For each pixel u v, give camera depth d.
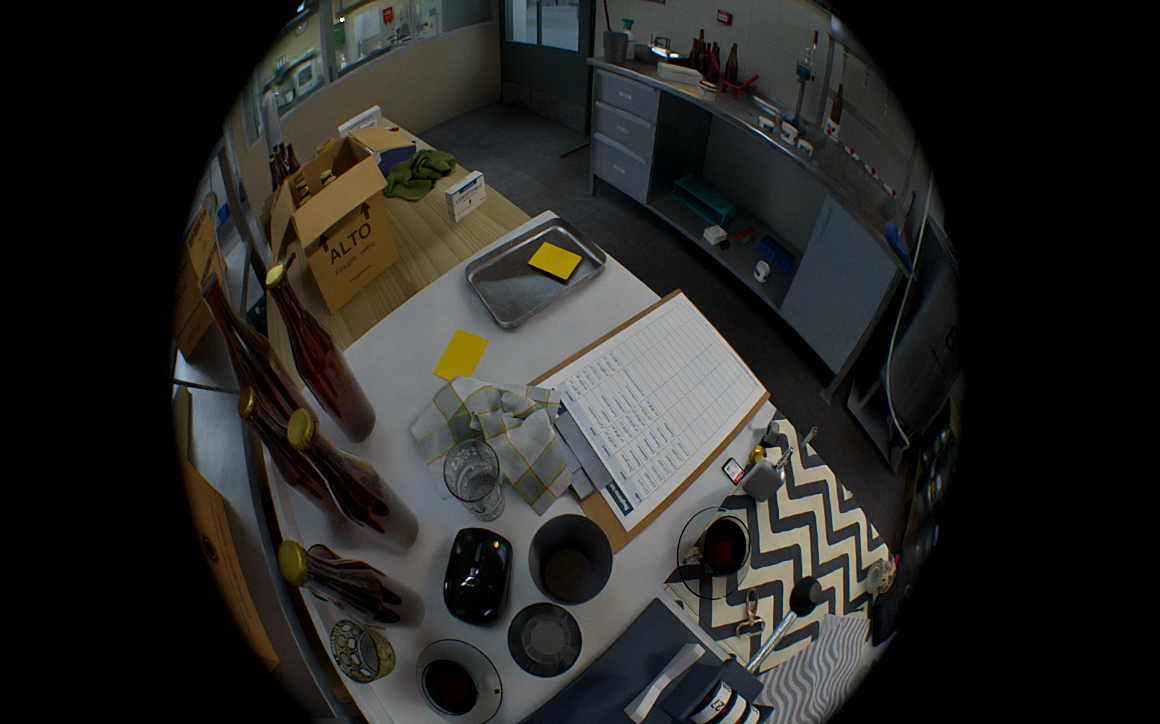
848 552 0.349
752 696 0.173
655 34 1.869
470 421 0.438
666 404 0.489
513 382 0.509
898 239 0.846
